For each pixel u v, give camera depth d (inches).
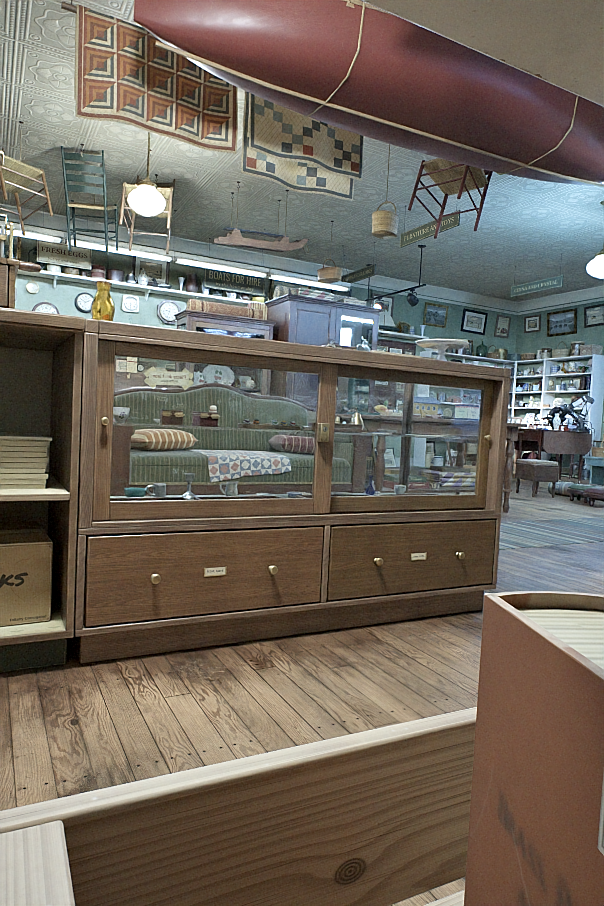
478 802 4.92
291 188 163.72
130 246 226.42
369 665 67.81
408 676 65.35
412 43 118.87
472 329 427.47
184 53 114.67
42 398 80.26
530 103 133.48
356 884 7.11
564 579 112.69
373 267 314.47
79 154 216.46
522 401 440.27
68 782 43.77
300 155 155.70
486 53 8.51
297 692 60.15
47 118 198.17
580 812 3.52
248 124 154.32
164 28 111.28
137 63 136.22
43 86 178.59
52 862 5.00
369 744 7.10
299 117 156.19
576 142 145.41
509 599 4.97
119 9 142.76
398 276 383.72
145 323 323.20
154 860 5.98
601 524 184.30
